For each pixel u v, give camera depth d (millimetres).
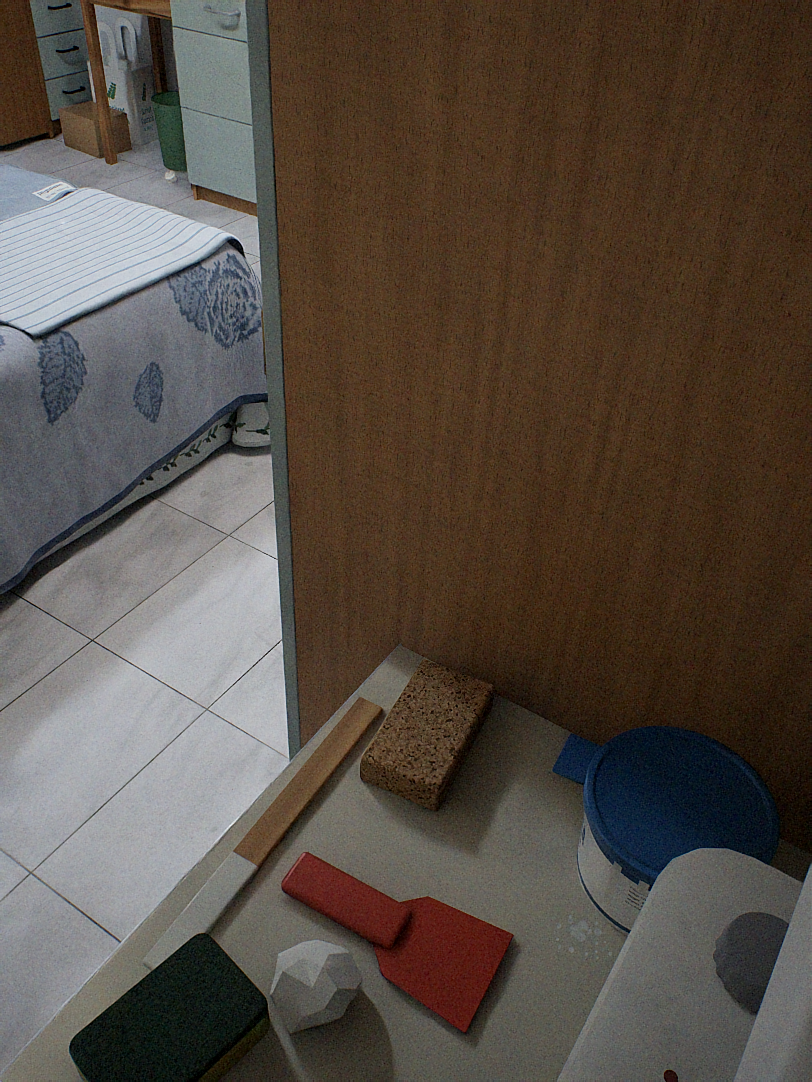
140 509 2165
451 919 605
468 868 641
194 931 592
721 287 511
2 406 1705
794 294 492
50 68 3992
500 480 673
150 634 1864
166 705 1728
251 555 2058
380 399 697
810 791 664
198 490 2229
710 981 349
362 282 648
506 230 566
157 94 3819
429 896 624
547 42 494
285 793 673
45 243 2037
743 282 503
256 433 2312
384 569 799
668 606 648
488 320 607
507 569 717
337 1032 555
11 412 1731
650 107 483
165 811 1557
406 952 588
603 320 561
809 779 659
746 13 437
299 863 625
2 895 1432
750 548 587
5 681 1756
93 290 1868
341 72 572
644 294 538
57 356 1776
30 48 3878
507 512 686
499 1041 555
